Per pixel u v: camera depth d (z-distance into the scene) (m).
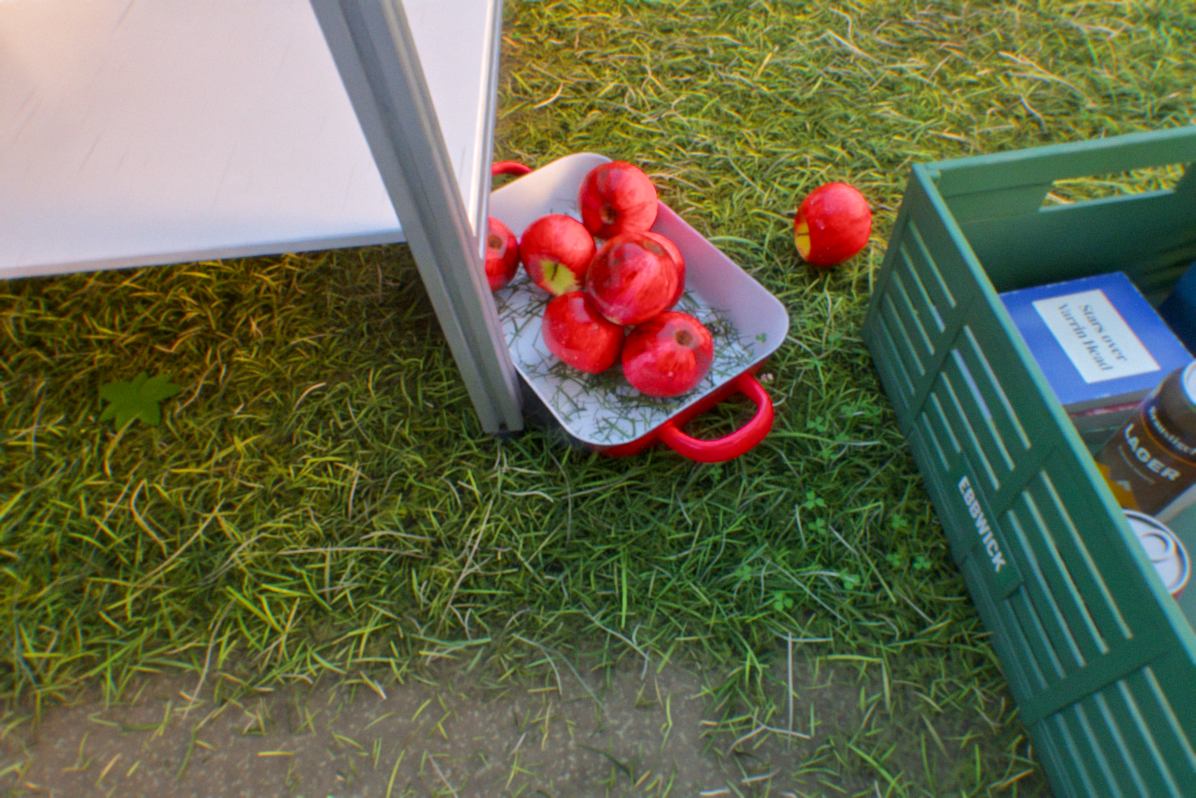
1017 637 0.492
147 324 0.787
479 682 0.545
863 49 0.955
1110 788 0.414
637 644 0.555
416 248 0.468
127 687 0.565
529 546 0.607
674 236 0.741
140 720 0.550
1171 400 0.473
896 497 0.607
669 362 0.627
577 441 0.662
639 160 0.881
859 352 0.693
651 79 0.975
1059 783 0.466
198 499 0.641
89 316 0.801
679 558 0.591
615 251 0.611
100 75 0.645
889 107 0.893
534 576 0.592
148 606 0.603
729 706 0.522
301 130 0.575
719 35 1.014
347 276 0.803
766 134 0.883
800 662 0.537
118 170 0.563
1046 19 0.983
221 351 0.747
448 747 0.523
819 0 1.054
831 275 0.750
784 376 0.685
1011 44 0.931
